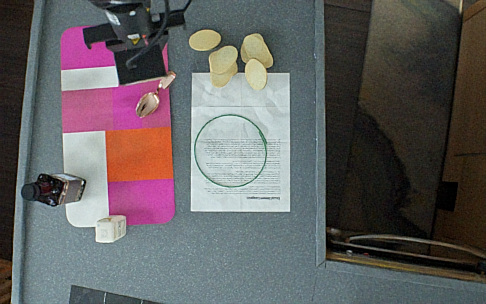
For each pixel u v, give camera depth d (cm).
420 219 184.5
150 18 60.8
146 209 93.9
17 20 189.9
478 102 163.8
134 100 95.0
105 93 95.1
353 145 186.1
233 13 96.2
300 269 93.5
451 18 188.8
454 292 93.1
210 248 93.7
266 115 95.1
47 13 96.3
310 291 93.2
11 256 184.7
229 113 95.1
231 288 93.3
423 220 184.5
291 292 93.2
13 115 187.8
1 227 185.4
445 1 189.2
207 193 94.3
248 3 96.3
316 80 94.0
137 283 93.4
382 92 187.2
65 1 96.5
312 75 95.5
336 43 189.0
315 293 93.2
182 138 94.9
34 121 95.1
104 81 95.2
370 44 188.3
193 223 94.0
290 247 93.7
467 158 165.6
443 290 93.1
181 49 95.8
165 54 95.5
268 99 95.2
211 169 94.5
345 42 189.0
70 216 93.8
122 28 58.1
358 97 187.8
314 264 93.5
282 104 95.2
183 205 94.2
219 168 94.5
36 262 93.6
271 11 96.2
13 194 186.1
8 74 188.7
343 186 186.0
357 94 187.9
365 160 185.8
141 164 94.3
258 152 94.7
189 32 96.0
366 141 186.2
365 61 187.9
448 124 187.2
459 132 176.2
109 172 94.3
